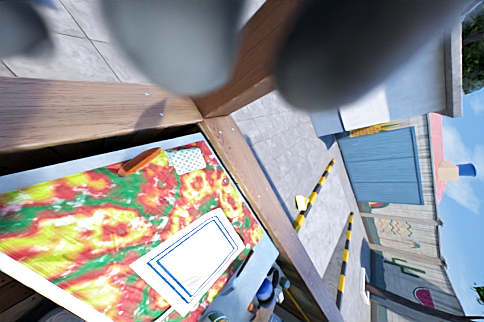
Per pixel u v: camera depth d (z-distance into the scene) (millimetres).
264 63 313
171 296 383
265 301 652
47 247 262
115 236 326
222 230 524
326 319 1004
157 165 409
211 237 491
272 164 2562
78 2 1062
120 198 342
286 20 255
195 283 427
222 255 509
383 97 3337
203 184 501
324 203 4798
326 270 4414
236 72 359
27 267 245
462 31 5182
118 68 1172
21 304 729
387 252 8236
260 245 657
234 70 359
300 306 1219
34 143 259
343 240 5204
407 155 5464
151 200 386
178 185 441
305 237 3853
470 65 5156
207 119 534
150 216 379
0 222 234
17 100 253
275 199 764
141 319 336
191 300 414
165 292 375
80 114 304
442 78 2756
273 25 268
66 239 278
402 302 5037
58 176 284
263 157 2403
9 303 708
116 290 315
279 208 778
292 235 829
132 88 379
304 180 3437
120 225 335
